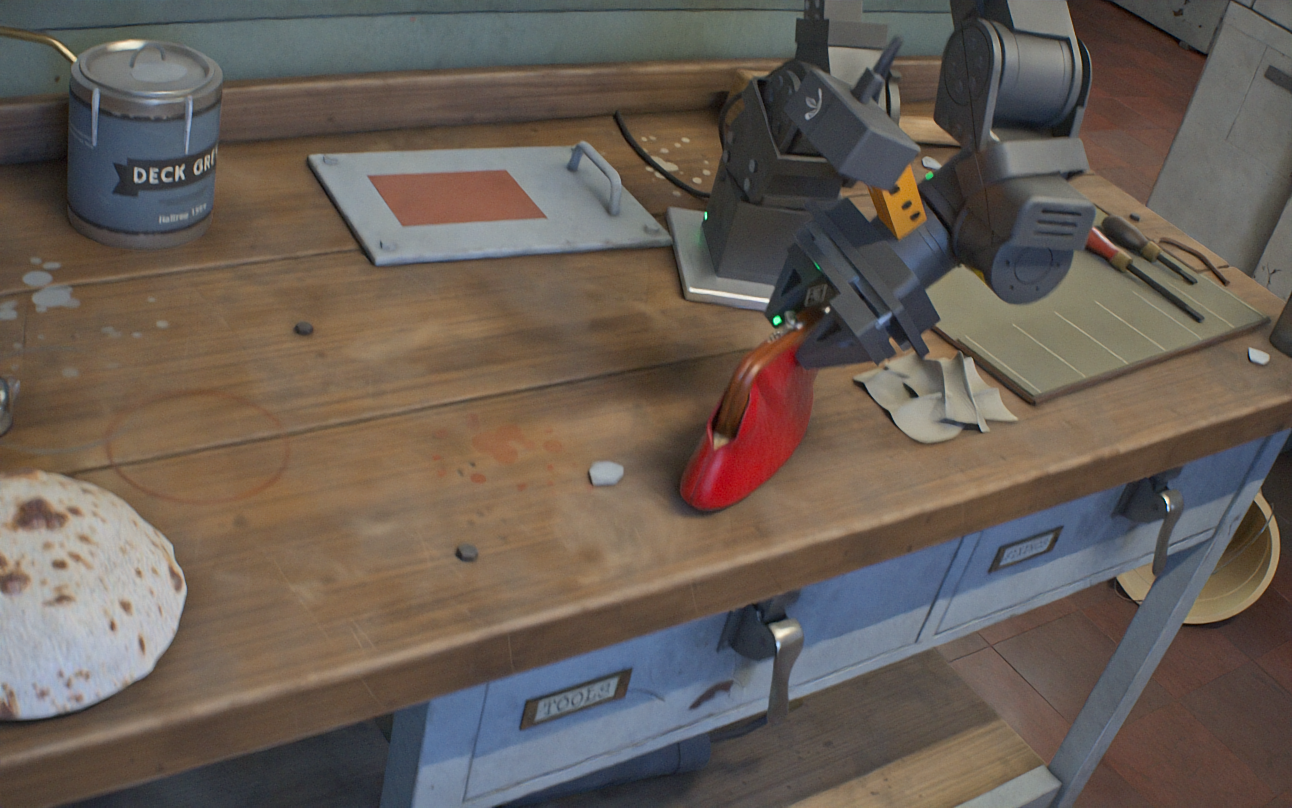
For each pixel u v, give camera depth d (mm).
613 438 946
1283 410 1234
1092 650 2301
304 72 1186
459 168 1198
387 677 747
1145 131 4564
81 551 680
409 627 762
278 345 947
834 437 1006
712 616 978
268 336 953
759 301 1125
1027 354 1157
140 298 955
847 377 1077
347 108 1209
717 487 881
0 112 1032
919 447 1020
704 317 1103
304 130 1197
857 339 874
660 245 1178
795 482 951
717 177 1172
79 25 1044
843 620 1088
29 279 942
